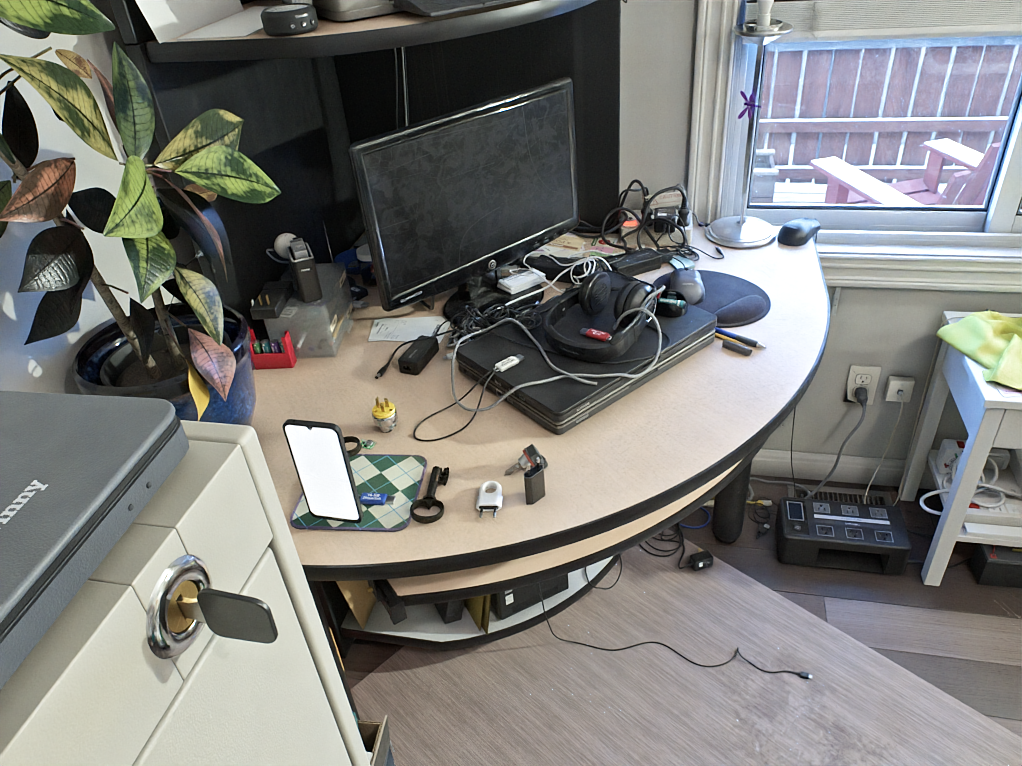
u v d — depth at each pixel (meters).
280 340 1.348
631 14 1.534
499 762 1.515
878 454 2.022
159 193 0.920
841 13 1.449
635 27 1.547
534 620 1.673
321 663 0.352
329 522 1.038
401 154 1.241
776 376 1.241
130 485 0.234
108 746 0.218
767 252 1.599
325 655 0.355
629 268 1.538
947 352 1.738
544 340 1.288
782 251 1.598
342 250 1.725
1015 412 1.485
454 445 1.158
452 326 1.446
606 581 1.863
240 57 1.048
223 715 0.274
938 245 1.718
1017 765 1.437
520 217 1.463
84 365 1.062
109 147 0.840
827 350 1.877
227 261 1.017
